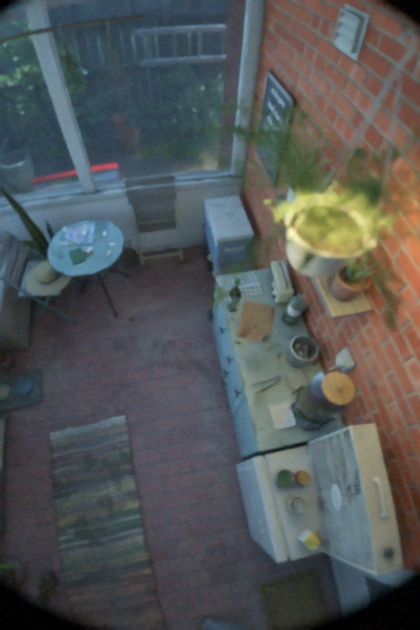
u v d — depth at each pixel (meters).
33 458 2.158
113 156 4.154
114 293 2.950
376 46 0.869
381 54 0.861
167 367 2.558
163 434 2.277
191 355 2.616
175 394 2.439
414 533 1.001
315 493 1.360
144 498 2.041
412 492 1.024
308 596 1.691
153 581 1.756
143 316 2.816
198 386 2.475
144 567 1.801
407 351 1.011
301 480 1.305
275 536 1.269
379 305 1.134
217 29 3.292
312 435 1.486
